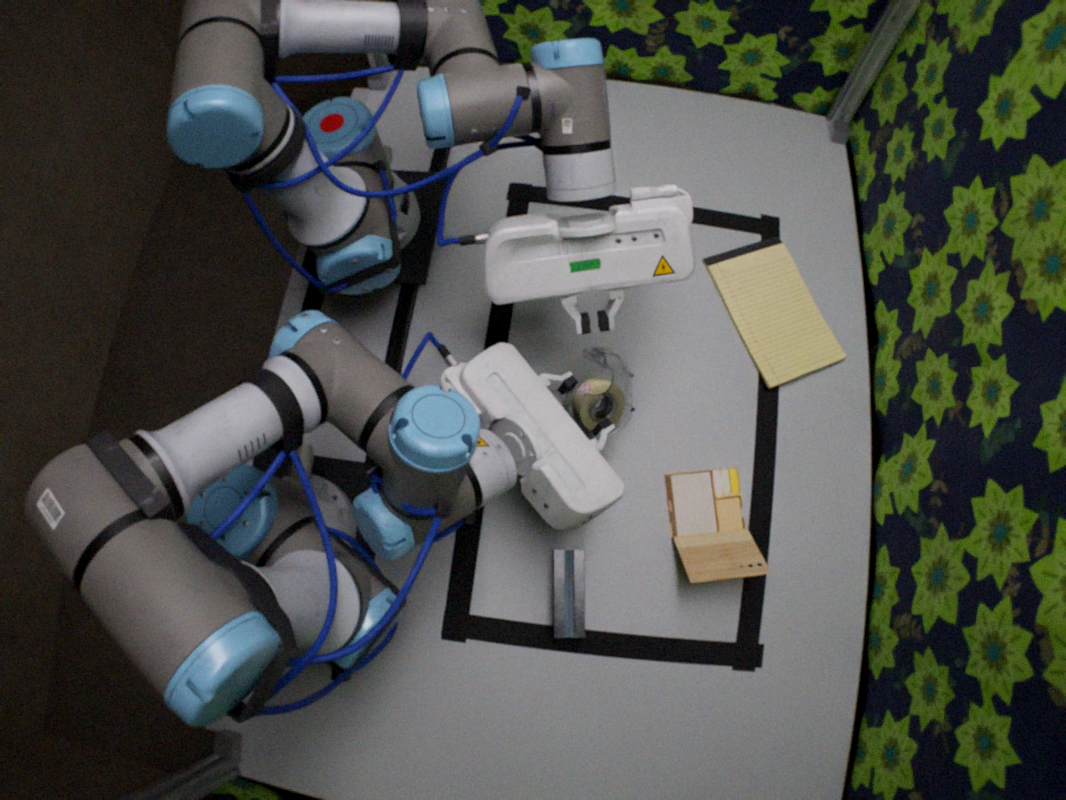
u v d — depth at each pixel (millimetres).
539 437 580
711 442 749
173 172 1733
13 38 1041
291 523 519
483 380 588
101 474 297
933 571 569
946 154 592
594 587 704
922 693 542
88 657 1327
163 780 507
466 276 814
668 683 672
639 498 732
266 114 415
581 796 636
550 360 780
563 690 672
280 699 668
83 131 1295
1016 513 450
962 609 499
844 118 855
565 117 476
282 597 367
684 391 767
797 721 653
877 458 949
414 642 689
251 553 507
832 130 868
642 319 794
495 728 660
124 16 1334
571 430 595
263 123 409
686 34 804
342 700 669
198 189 1708
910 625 588
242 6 400
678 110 892
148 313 1594
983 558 486
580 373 775
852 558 706
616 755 649
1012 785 382
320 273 599
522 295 566
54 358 1333
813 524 719
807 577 701
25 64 1077
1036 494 426
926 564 586
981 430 521
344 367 436
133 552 276
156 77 1540
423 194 821
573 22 819
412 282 786
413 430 401
